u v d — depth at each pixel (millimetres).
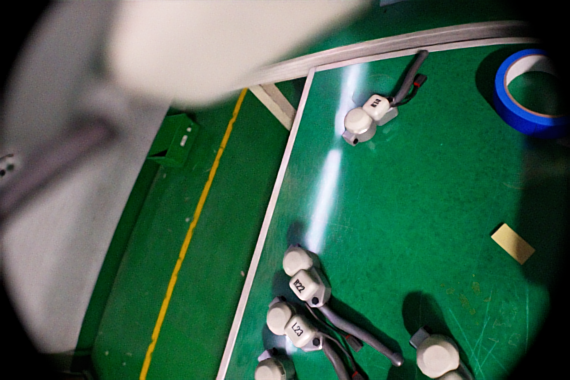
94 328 1819
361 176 303
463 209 233
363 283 256
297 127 390
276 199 358
